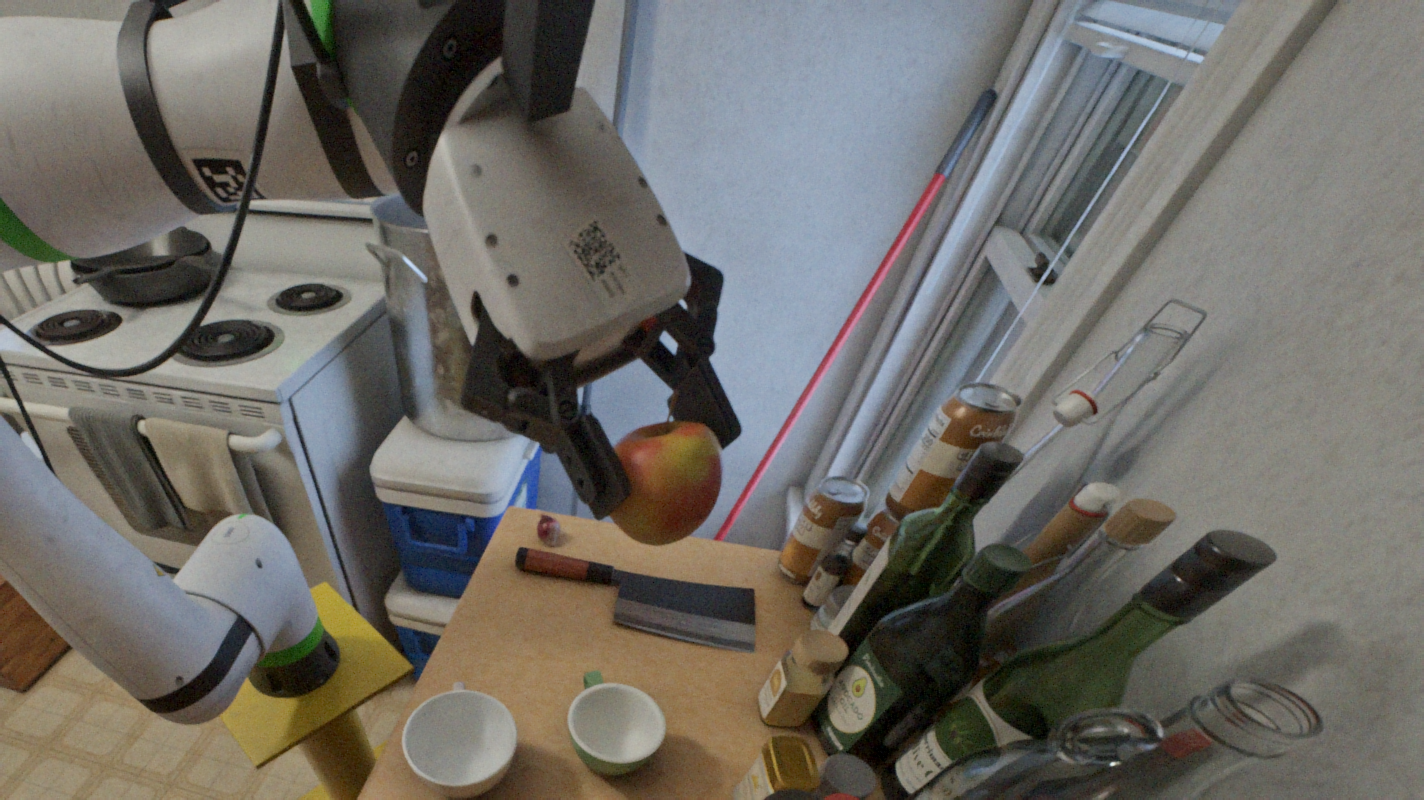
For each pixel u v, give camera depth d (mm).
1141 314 521
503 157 227
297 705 864
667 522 263
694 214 1189
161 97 358
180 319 1212
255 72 339
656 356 280
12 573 489
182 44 346
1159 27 628
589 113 239
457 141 226
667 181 1161
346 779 1125
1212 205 473
